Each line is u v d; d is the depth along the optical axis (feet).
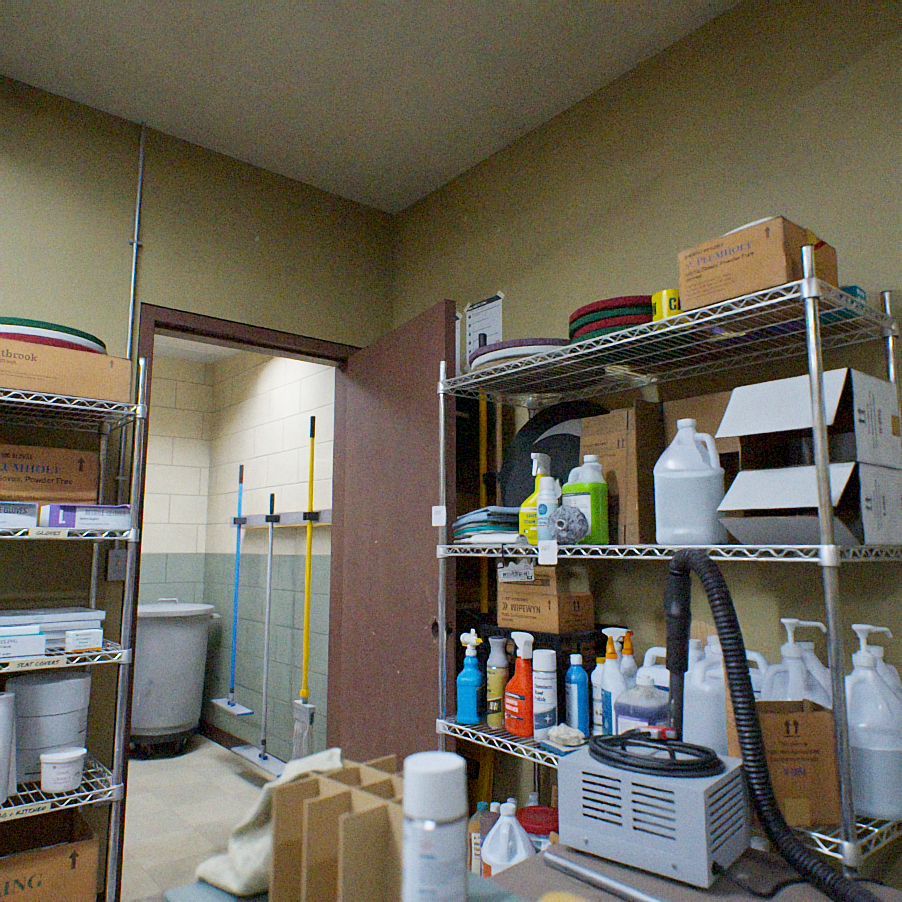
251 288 9.899
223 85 8.380
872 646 5.359
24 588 7.804
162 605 14.681
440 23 7.381
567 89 8.441
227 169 9.859
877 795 4.986
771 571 6.341
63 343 6.875
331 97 8.600
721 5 7.128
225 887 3.154
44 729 6.960
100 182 8.767
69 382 6.835
